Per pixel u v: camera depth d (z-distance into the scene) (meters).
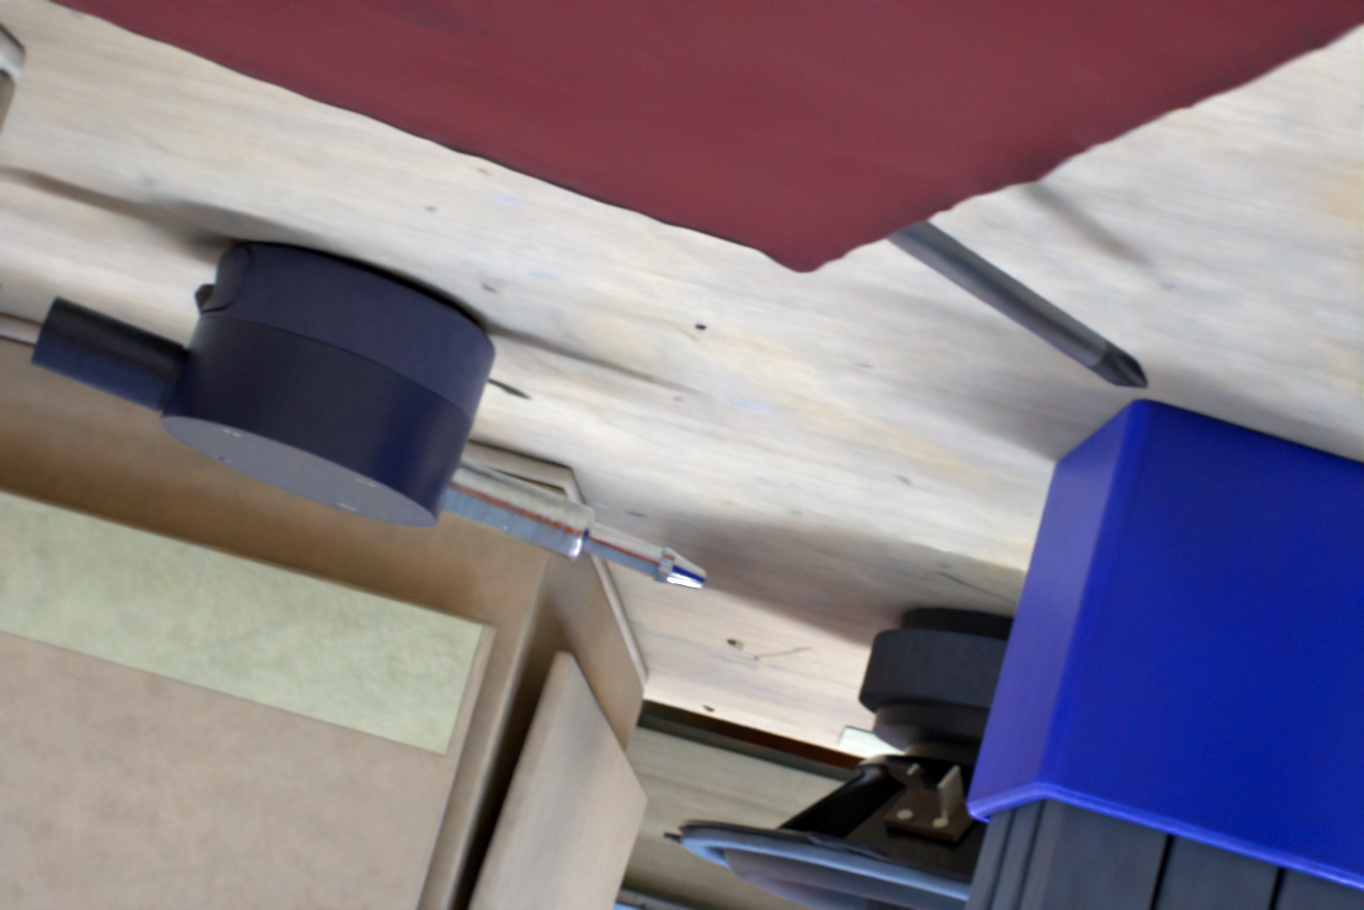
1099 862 0.353
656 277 0.369
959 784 0.515
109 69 0.347
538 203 0.351
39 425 0.515
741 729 2.503
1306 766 0.353
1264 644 0.355
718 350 0.397
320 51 0.135
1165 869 0.354
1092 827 0.353
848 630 0.601
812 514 0.491
